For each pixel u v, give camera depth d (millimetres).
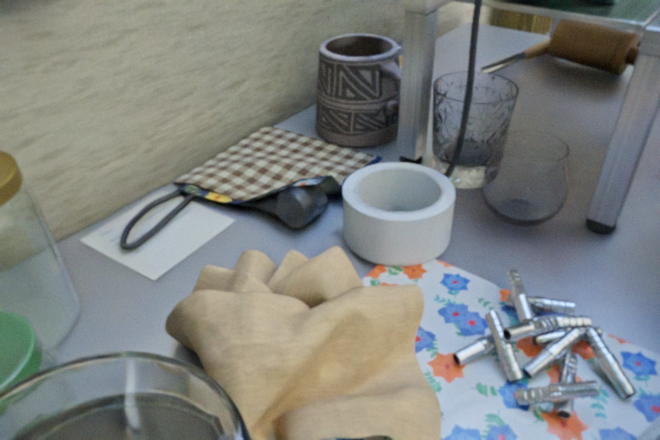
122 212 550
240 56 637
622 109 442
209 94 619
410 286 381
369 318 345
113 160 548
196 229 523
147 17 523
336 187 550
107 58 504
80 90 494
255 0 625
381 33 860
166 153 599
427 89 563
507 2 455
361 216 457
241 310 319
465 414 353
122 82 526
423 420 331
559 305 408
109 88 517
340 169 597
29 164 481
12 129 458
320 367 344
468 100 485
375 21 835
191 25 566
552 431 342
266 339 312
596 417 350
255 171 599
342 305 334
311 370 339
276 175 595
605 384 370
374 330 350
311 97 773
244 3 613
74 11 465
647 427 343
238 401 298
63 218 526
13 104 452
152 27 531
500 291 446
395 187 527
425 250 466
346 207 475
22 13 433
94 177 537
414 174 513
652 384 370
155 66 549
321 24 734
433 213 450
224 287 383
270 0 644
